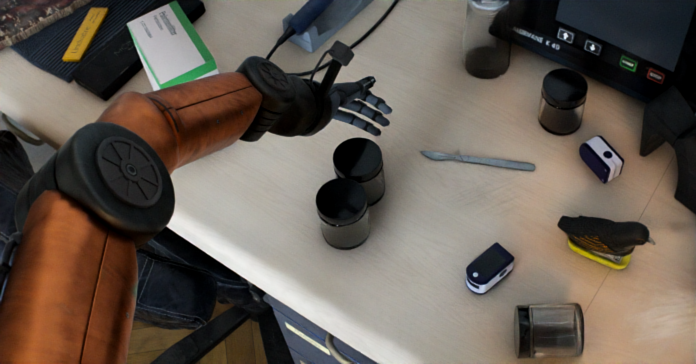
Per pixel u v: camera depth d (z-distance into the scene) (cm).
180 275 109.0
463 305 92.4
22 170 118.8
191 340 184.4
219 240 101.1
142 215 54.2
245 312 186.0
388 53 116.9
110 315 48.1
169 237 144.4
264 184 105.2
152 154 58.6
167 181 58.3
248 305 144.2
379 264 96.6
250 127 82.3
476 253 96.2
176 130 64.9
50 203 51.3
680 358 85.3
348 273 96.3
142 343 198.0
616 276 92.4
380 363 93.6
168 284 107.5
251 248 99.6
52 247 48.2
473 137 106.5
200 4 124.2
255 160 107.7
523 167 102.5
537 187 100.9
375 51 117.4
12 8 130.1
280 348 180.9
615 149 103.2
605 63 105.5
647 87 103.3
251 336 196.7
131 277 51.7
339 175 97.2
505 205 99.8
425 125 108.4
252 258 98.9
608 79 106.6
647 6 96.8
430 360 88.8
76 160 52.0
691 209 95.6
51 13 127.7
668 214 96.6
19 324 43.7
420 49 116.8
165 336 198.6
